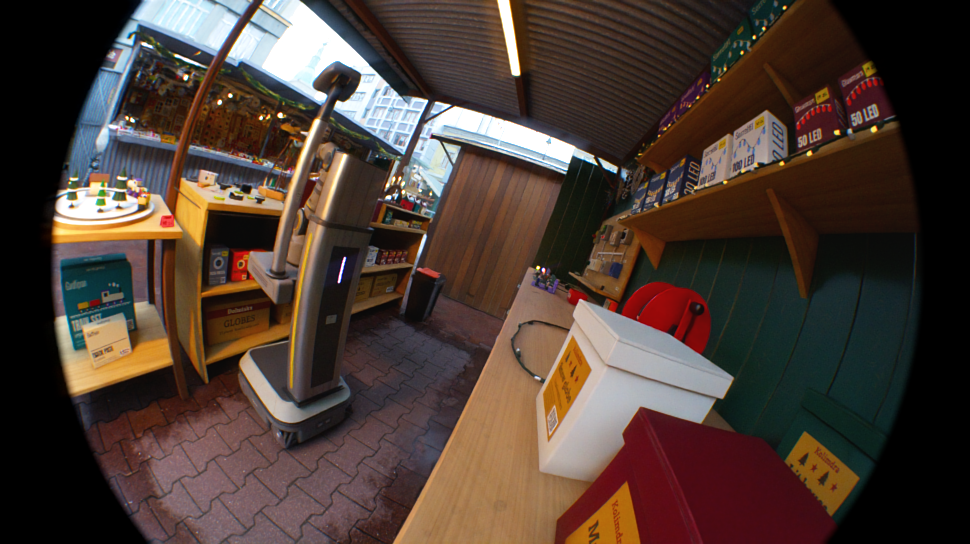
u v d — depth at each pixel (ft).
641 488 0.252
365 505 2.191
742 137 1.121
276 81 7.206
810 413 0.321
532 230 11.924
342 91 2.079
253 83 5.943
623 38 3.086
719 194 1.298
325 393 2.900
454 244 12.589
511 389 1.011
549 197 11.758
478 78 6.723
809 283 0.796
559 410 0.690
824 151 0.365
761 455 0.240
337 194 2.268
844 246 0.519
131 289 1.246
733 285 1.642
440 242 12.701
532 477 0.563
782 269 1.086
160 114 5.487
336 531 1.641
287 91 8.483
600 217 8.176
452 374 6.306
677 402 0.527
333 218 2.331
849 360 0.352
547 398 0.847
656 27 2.420
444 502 0.417
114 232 0.654
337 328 2.829
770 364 0.968
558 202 8.386
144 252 3.147
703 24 1.790
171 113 6.329
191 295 2.153
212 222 3.166
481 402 0.856
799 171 0.572
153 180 4.674
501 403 0.889
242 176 10.105
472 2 3.495
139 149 3.287
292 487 1.885
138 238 0.996
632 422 0.391
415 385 5.280
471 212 12.351
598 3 2.531
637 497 0.256
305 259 2.296
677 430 0.326
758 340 1.161
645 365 0.522
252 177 10.856
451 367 6.625
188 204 2.093
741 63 0.902
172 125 6.771
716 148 1.477
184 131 1.876
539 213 11.818
